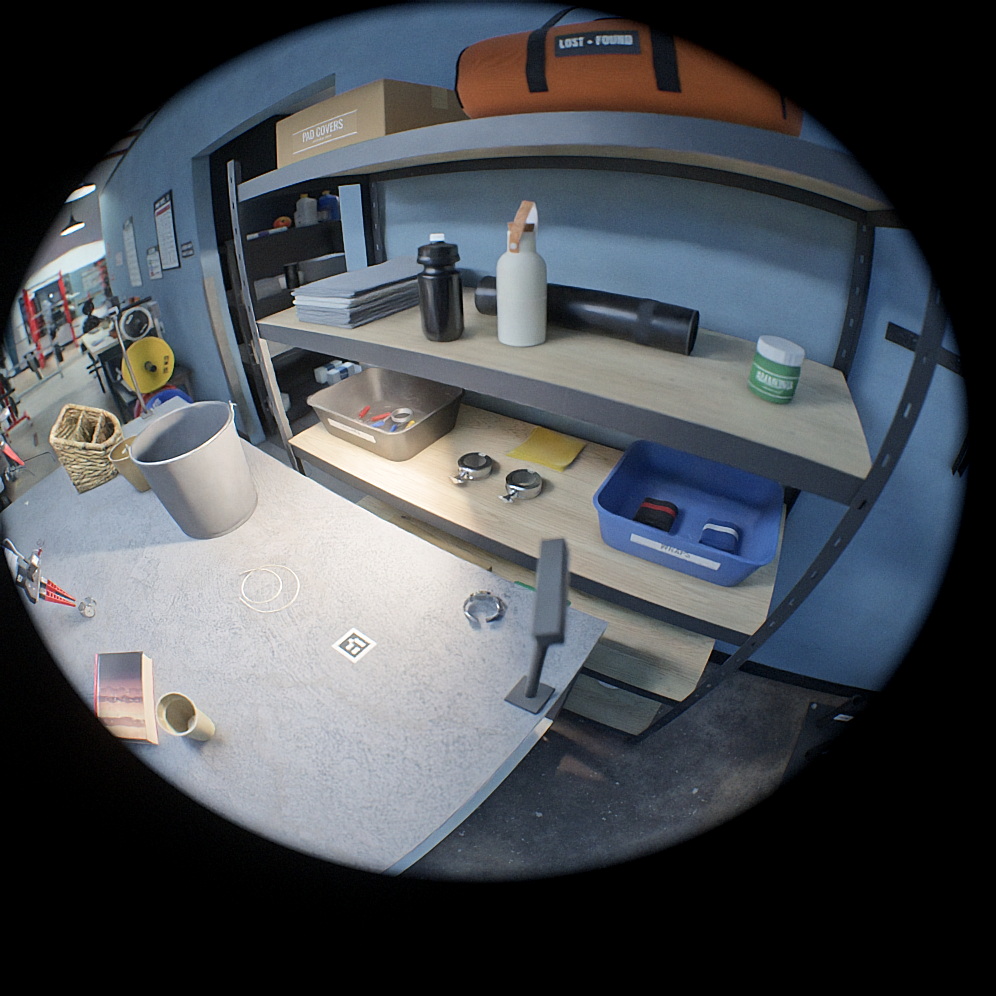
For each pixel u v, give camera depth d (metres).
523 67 0.393
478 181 0.942
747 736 1.020
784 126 0.291
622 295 0.709
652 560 0.782
